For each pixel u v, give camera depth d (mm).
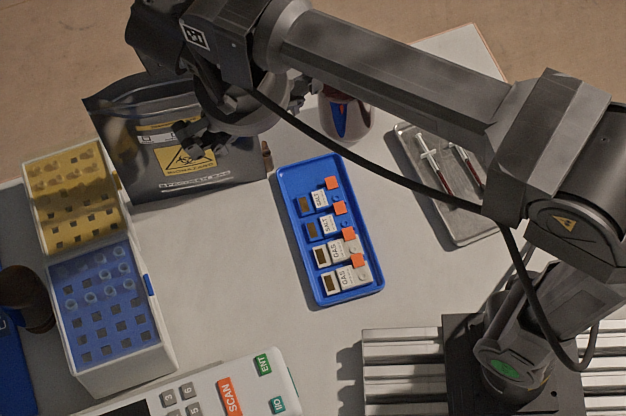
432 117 666
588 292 734
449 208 1145
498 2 2221
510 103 652
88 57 2223
